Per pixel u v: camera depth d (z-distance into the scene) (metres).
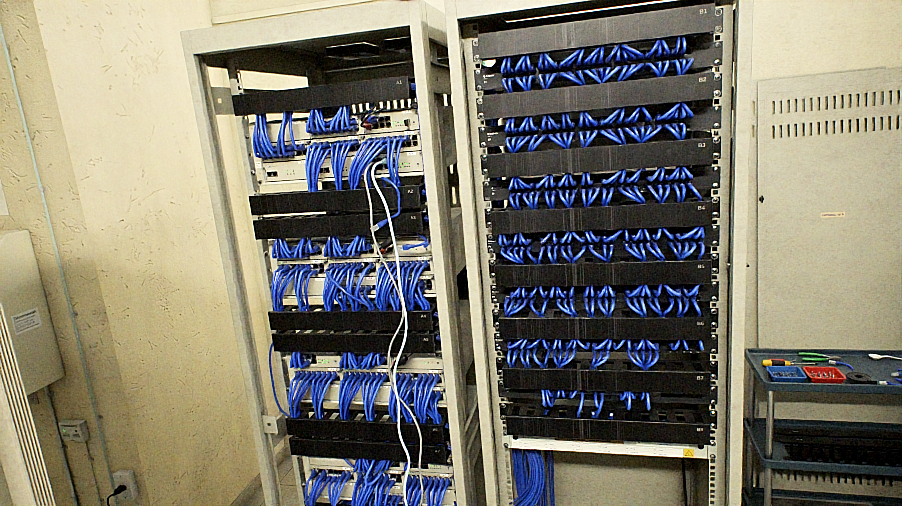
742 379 1.171
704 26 1.051
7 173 2.240
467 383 2.067
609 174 1.213
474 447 1.747
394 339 1.408
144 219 2.491
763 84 2.444
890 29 2.316
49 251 2.282
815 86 2.399
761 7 2.400
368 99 1.282
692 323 1.181
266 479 1.523
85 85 2.228
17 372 0.712
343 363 1.502
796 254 2.488
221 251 1.391
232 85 1.423
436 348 1.410
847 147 2.396
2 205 2.280
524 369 1.292
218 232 1.380
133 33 2.468
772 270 2.518
